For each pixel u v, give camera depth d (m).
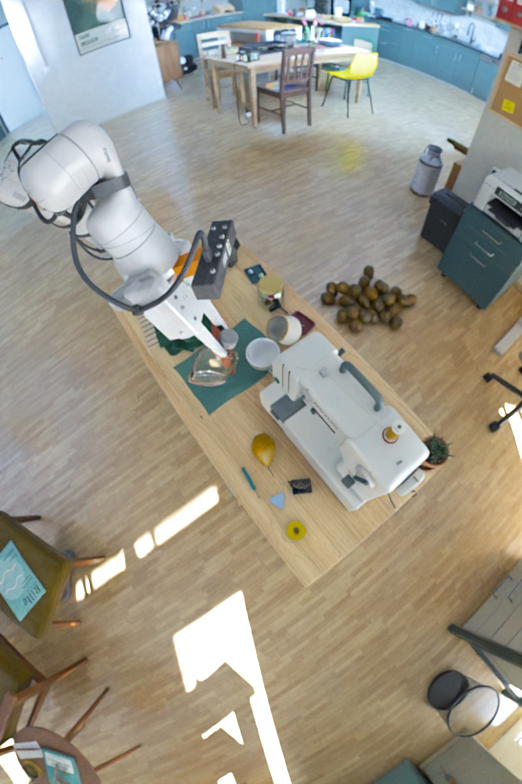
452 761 0.890
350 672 1.227
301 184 2.447
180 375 0.967
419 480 0.568
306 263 2.086
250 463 0.867
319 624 1.321
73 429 1.696
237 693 1.202
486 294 1.767
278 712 1.162
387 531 1.469
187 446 1.649
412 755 1.020
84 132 0.235
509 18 0.653
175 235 2.240
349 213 2.289
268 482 0.847
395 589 1.365
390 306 1.873
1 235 2.470
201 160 2.665
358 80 2.945
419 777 0.862
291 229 2.221
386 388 0.936
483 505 1.487
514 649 0.835
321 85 3.536
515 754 0.815
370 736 1.088
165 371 0.975
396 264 2.080
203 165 2.624
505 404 1.687
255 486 0.844
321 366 0.641
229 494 1.557
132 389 1.777
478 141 1.545
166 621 1.333
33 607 1.023
